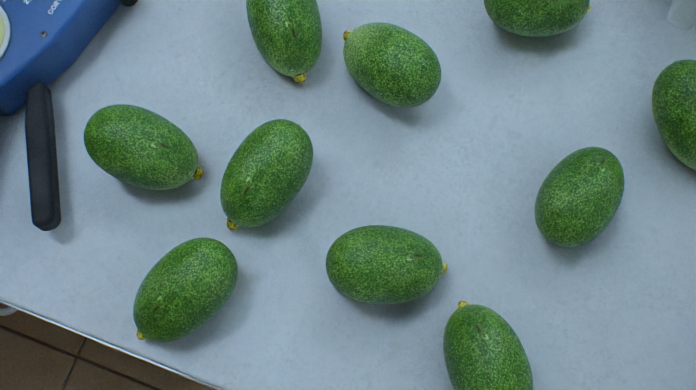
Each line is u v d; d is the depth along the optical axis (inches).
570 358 23.62
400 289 22.29
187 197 24.79
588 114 25.54
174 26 26.24
